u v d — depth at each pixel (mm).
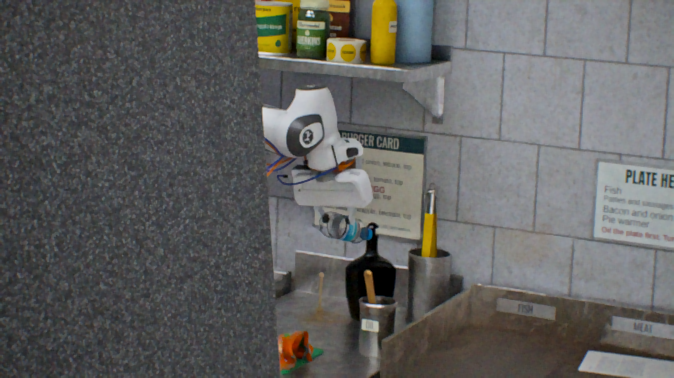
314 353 3464
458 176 3807
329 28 3698
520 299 3704
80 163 1598
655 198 3593
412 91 3627
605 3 3592
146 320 1711
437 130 3815
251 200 1940
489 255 3796
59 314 1561
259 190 1960
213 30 1857
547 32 3662
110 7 1653
